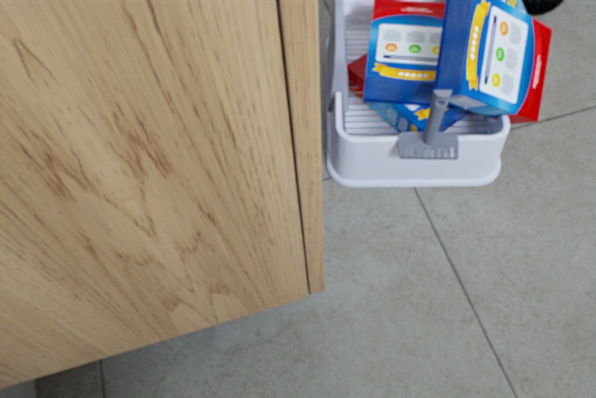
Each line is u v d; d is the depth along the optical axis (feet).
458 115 3.060
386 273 2.769
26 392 2.414
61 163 0.857
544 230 2.878
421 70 2.818
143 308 1.463
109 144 0.852
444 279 2.746
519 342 2.573
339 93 2.893
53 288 1.210
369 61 2.861
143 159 0.910
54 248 1.067
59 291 1.231
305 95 0.899
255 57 0.785
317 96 0.911
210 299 1.555
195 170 0.982
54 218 0.980
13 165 0.828
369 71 2.824
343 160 2.901
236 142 0.946
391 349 2.568
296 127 0.969
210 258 1.319
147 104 0.801
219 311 1.664
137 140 0.864
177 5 0.670
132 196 0.993
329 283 2.747
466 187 3.027
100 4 0.637
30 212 0.943
